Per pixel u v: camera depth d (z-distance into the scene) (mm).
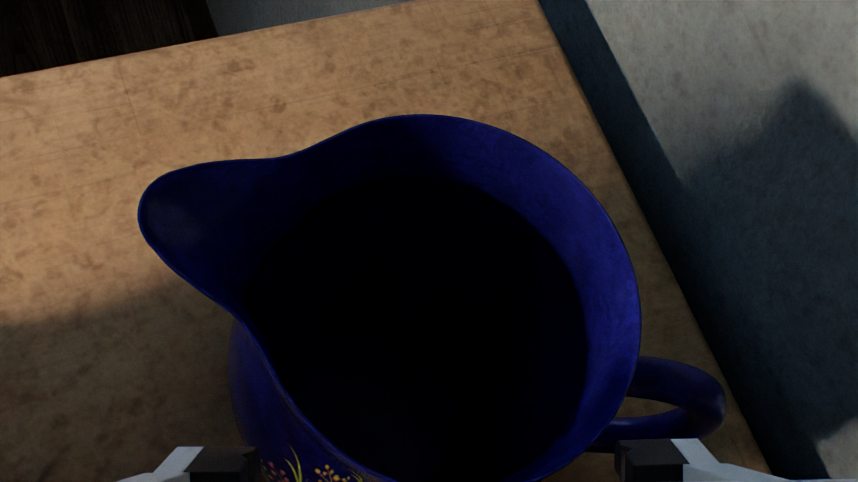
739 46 358
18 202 331
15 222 328
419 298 332
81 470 300
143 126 354
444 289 326
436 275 323
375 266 321
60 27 1375
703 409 253
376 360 334
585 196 244
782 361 383
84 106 351
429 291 329
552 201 253
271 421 231
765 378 396
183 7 1436
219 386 321
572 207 249
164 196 212
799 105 338
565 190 248
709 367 367
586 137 398
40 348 313
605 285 246
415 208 294
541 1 484
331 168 237
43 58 1349
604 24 437
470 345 331
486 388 326
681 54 391
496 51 405
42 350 313
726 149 381
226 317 331
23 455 298
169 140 354
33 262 324
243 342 239
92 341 317
